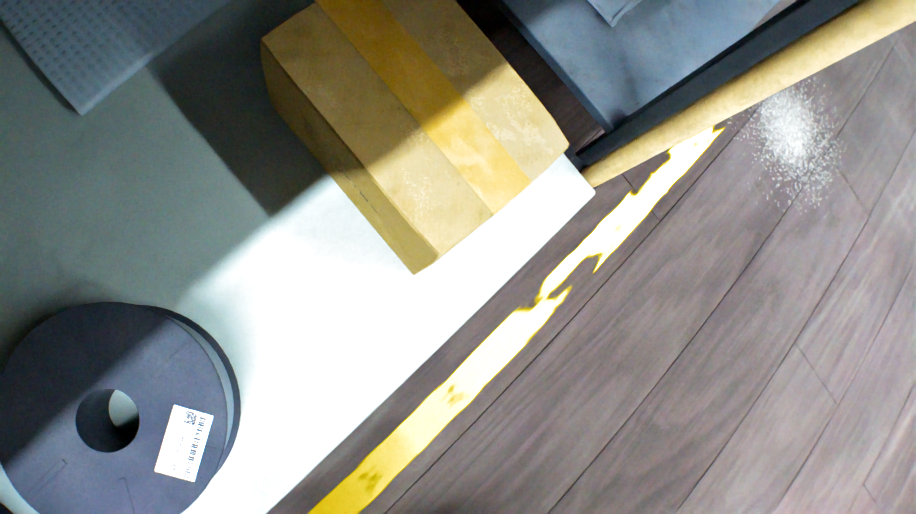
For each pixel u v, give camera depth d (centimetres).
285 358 46.8
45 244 42.1
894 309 93.8
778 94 91.1
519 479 67.8
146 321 38.1
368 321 49.4
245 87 48.8
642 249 77.6
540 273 72.3
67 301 42.1
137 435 36.8
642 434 73.7
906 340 94.1
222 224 46.7
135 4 46.7
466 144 40.4
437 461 65.2
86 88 44.5
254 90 49.0
